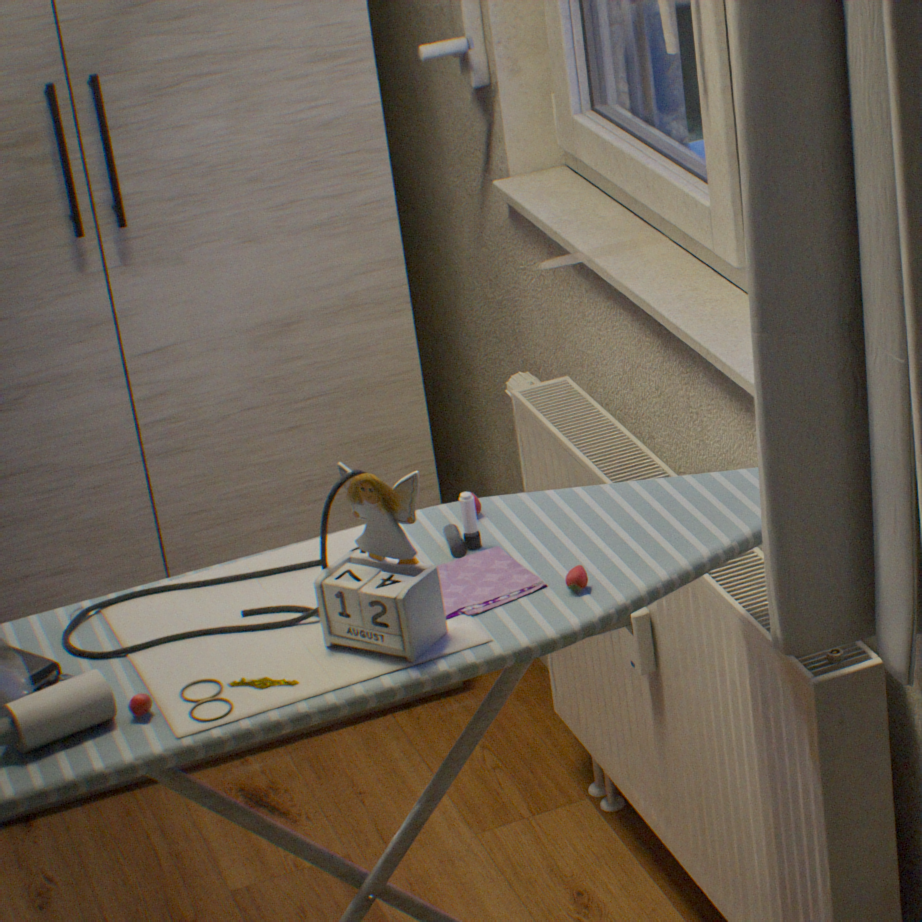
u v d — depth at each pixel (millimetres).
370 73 3747
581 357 3719
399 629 2539
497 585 2685
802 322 2465
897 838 3055
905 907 3089
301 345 3858
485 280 4084
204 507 3885
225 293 3773
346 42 3713
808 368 2488
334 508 3983
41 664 2561
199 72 3632
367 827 3888
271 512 3938
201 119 3659
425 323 4513
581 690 3737
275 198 3753
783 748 2989
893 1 2125
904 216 2210
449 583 2694
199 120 3658
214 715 2485
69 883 3806
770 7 2325
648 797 3548
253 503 3919
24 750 2438
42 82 3536
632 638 3324
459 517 2853
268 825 2742
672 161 3455
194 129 3660
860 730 2880
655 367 3426
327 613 2581
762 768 3074
